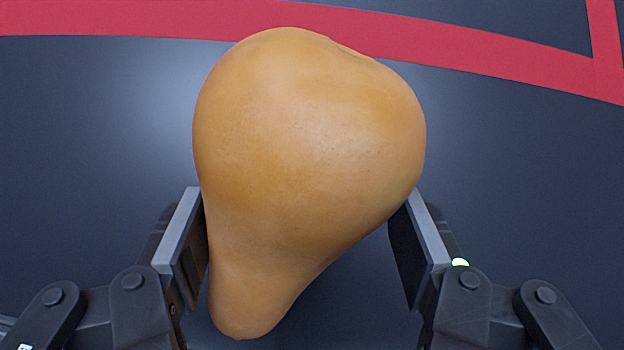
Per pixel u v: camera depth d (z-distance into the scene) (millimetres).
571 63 252
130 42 237
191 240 92
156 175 230
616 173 246
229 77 73
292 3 245
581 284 237
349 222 77
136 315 65
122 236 226
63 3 238
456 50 247
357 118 67
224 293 106
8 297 217
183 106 235
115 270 223
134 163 230
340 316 228
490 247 236
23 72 232
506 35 251
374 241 233
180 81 236
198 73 237
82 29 237
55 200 225
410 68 245
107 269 223
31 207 224
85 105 232
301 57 72
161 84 236
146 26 239
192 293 92
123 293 70
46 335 59
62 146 229
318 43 76
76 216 225
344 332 227
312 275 101
